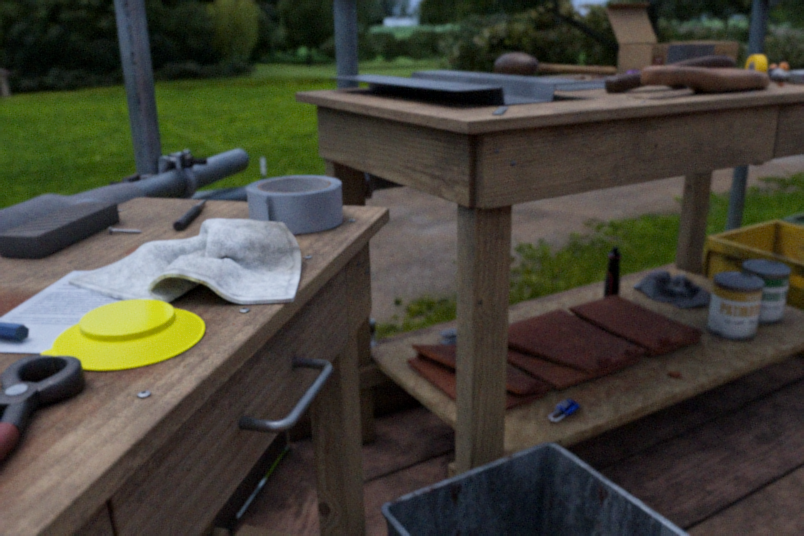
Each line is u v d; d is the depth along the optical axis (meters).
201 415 0.487
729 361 1.508
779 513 1.357
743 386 1.847
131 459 0.385
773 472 1.485
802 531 1.305
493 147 0.960
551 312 1.700
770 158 1.291
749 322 1.593
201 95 48.793
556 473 1.084
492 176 0.973
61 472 0.361
